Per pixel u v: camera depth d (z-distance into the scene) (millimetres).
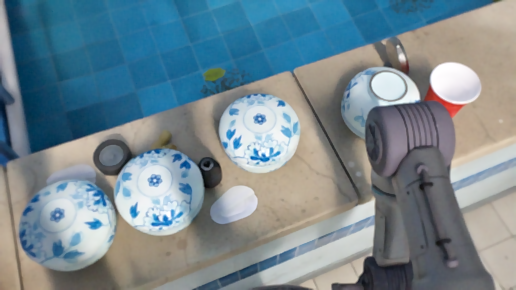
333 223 897
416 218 434
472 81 696
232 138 656
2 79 937
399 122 457
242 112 666
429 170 444
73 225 580
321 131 767
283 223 686
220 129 674
